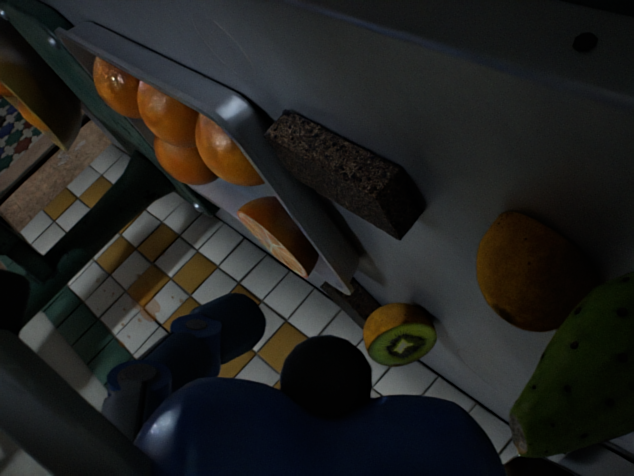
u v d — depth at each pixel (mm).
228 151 538
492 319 505
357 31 325
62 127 1006
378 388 804
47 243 1206
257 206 607
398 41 306
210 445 139
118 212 935
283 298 933
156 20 531
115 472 136
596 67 248
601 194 284
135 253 1101
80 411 136
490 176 340
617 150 255
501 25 279
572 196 301
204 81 537
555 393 279
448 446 142
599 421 275
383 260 592
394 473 139
